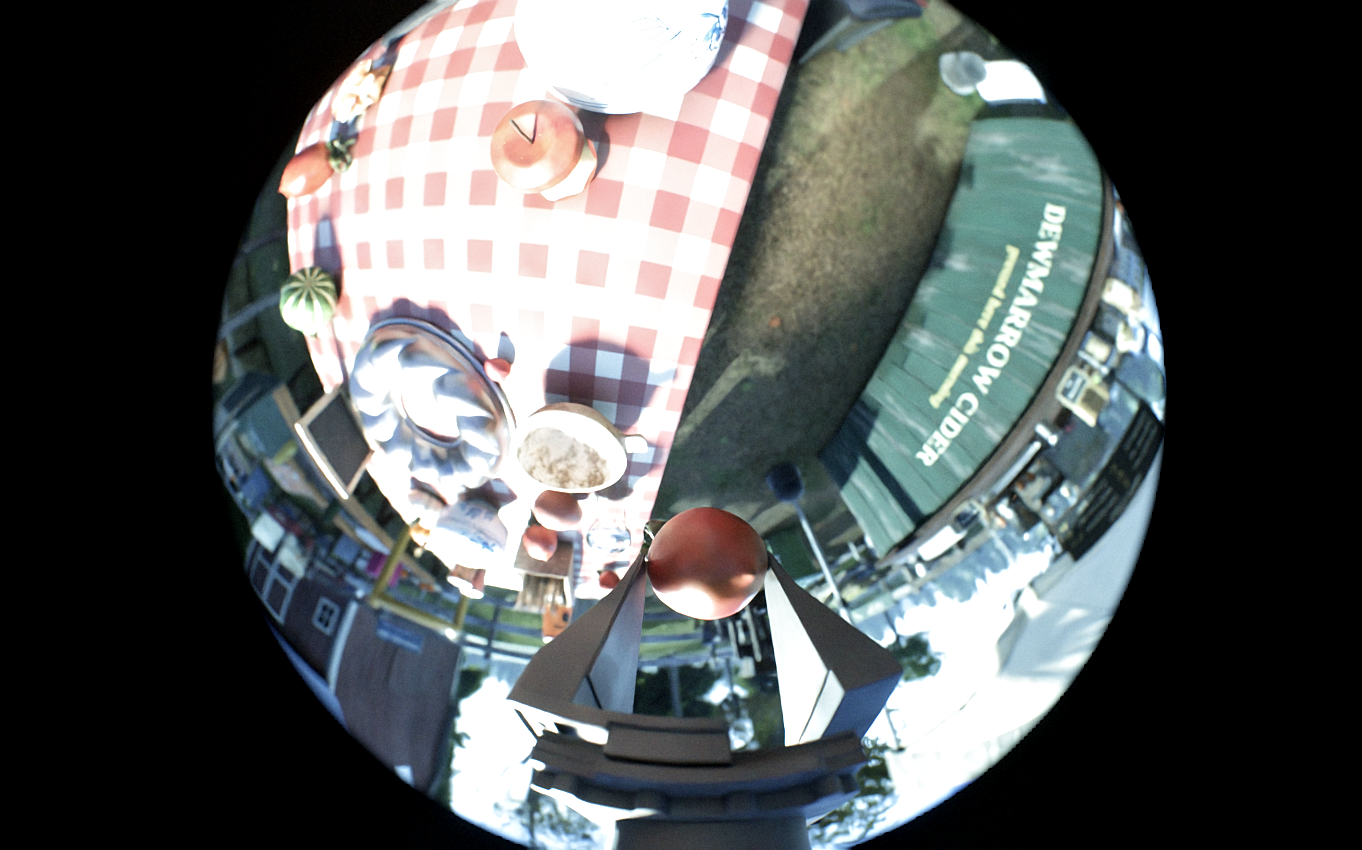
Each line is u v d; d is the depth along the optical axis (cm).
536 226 16.7
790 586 8.4
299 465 70.1
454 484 26.6
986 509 152.9
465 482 26.0
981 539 208.8
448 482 25.9
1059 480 105.6
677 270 20.6
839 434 160.8
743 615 255.9
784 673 6.9
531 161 9.6
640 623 9.5
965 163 63.8
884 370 130.9
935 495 89.2
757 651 198.2
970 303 79.3
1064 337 38.6
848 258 101.7
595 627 6.6
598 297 21.0
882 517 115.3
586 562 50.4
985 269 69.6
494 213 15.2
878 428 130.5
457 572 41.9
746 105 12.9
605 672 5.6
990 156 48.8
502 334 21.2
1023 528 119.5
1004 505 145.6
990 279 68.2
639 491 36.6
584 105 10.1
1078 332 31.5
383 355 15.8
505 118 7.8
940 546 97.2
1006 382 63.7
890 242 97.0
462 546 26.9
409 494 29.5
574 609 158.9
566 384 25.3
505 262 17.7
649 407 28.3
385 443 21.8
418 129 8.7
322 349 15.8
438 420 25.3
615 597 8.3
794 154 74.4
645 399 27.6
